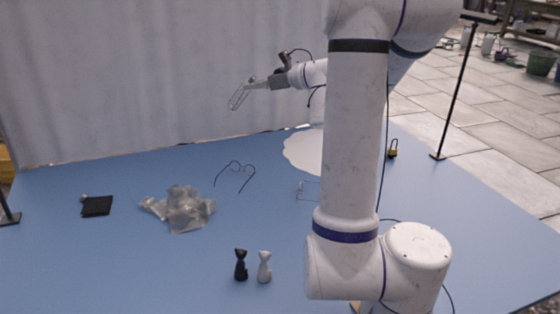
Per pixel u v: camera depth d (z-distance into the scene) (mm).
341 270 840
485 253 1263
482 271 1192
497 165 3223
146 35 1555
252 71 1806
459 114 4166
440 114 4149
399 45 845
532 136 3751
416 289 852
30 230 1286
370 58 747
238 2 1630
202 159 1733
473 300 1093
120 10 1468
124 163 1681
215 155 1769
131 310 1027
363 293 857
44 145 1611
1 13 1327
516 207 1492
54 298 1051
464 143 3564
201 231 1313
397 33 770
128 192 1495
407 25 748
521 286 1143
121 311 1023
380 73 765
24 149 1594
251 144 1873
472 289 1128
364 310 997
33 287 1080
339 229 820
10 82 1442
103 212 1371
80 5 1409
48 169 1618
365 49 741
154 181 1567
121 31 1506
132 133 1730
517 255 1258
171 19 1563
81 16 1427
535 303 1105
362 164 798
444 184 1619
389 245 871
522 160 3315
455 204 1497
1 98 1465
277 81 1414
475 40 7475
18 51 1408
